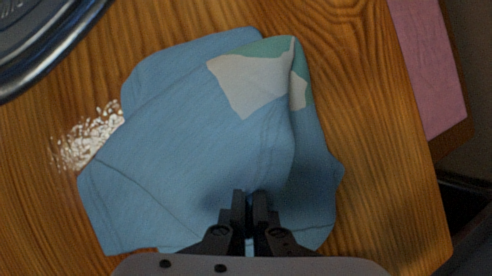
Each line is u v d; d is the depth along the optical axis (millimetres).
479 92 840
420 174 359
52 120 126
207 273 71
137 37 169
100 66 152
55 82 124
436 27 723
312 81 268
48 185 125
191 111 164
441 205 389
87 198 147
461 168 1049
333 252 300
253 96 179
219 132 172
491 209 740
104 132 161
